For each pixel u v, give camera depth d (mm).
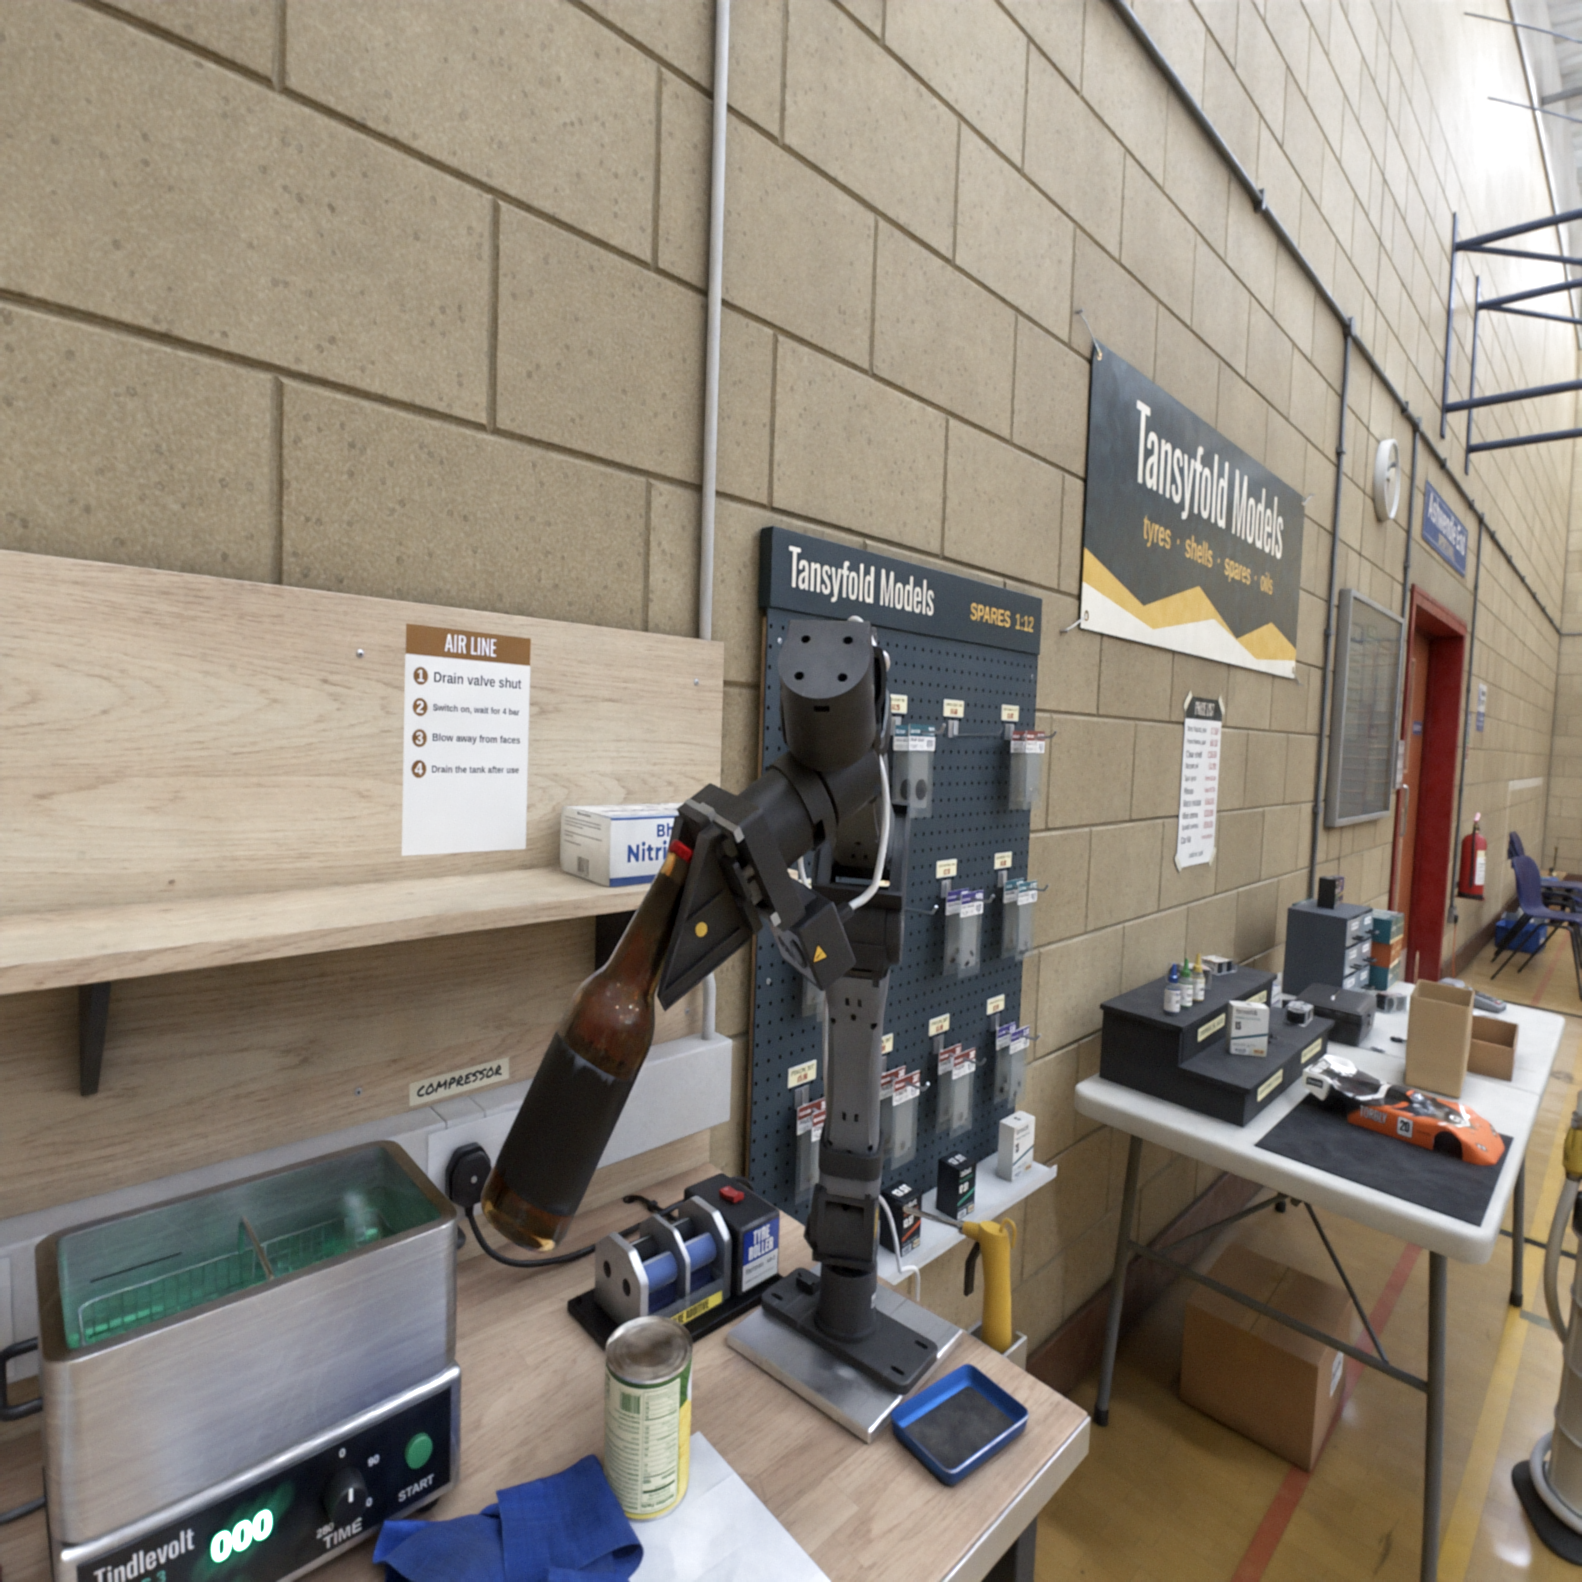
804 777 584
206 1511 563
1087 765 2047
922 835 1561
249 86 800
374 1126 905
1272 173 2678
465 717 962
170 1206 675
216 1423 567
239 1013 824
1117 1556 1730
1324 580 3343
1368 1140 1719
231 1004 819
